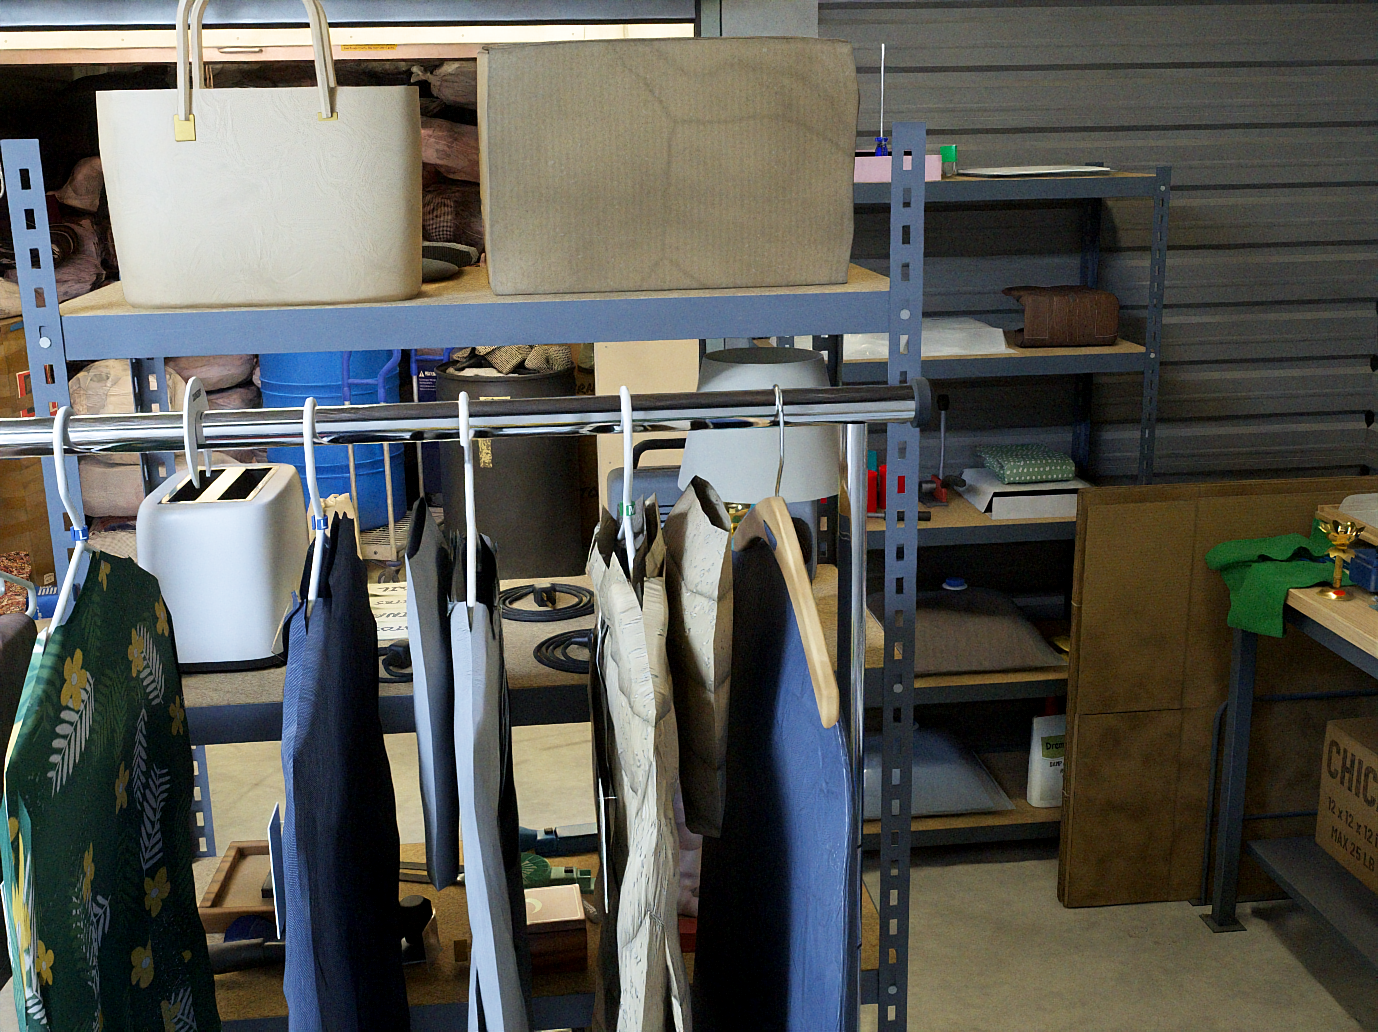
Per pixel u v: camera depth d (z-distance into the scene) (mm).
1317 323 4032
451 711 1210
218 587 1677
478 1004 1084
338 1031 1083
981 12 3751
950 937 3493
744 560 1444
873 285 1629
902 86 3763
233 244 1515
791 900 1167
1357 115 3902
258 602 1690
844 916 1041
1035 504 3625
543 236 1585
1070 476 3736
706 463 1673
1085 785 3519
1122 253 3944
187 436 1154
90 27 3537
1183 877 3617
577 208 1579
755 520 1347
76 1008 1100
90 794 1177
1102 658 3435
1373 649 2753
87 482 6339
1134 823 3561
